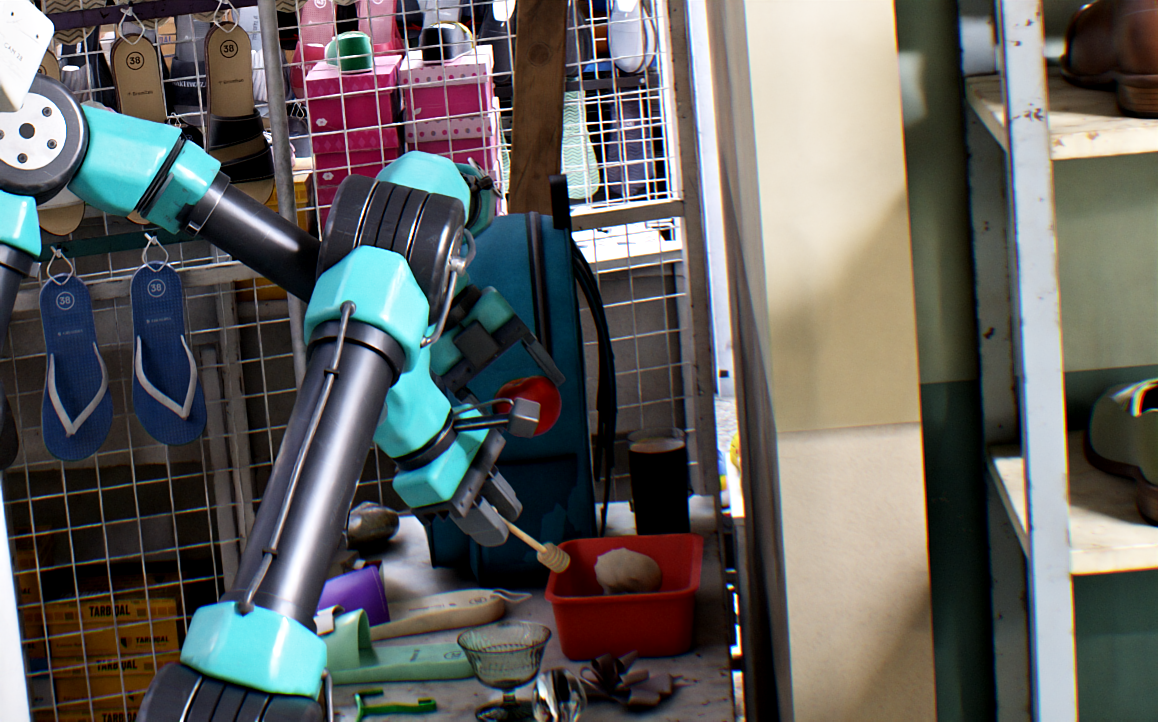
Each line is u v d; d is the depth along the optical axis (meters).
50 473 4.596
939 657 2.489
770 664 3.112
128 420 4.342
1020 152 2.082
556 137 3.536
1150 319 2.424
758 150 2.332
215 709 2.097
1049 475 2.111
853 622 2.374
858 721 2.385
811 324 2.345
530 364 3.189
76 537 4.605
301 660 2.135
